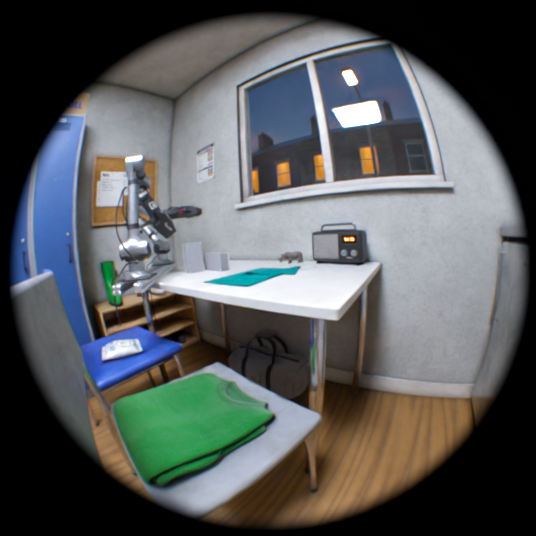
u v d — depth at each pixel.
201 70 1.304
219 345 1.740
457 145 0.613
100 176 1.258
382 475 0.479
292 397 1.017
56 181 0.726
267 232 1.298
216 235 1.557
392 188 0.842
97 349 0.709
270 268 0.960
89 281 1.280
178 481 0.235
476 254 0.666
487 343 0.646
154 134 1.603
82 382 0.251
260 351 1.197
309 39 0.840
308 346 1.259
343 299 0.442
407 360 0.920
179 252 1.879
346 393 1.047
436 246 0.784
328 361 1.195
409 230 0.849
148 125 1.527
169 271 1.118
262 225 1.311
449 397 0.761
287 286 0.602
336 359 1.163
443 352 0.800
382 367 1.005
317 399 0.506
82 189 1.160
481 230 0.634
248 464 0.294
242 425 0.371
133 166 0.663
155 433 0.298
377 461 0.556
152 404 0.388
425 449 0.521
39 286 0.199
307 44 0.861
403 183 0.799
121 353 0.664
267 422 0.413
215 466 0.285
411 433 0.642
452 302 0.763
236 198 1.395
